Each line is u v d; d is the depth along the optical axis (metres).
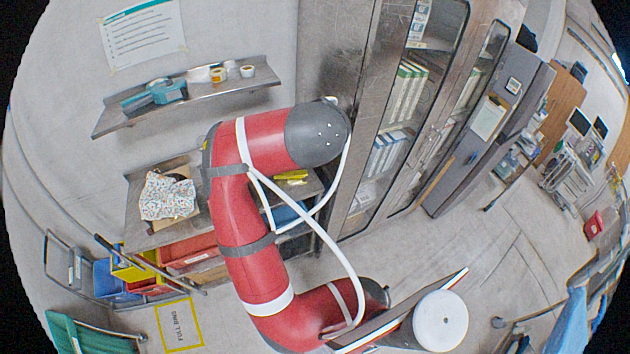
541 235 1.778
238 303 1.286
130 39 0.453
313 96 0.784
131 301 0.996
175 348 0.966
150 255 0.915
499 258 1.610
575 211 2.068
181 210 0.686
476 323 1.215
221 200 0.282
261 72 0.703
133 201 0.742
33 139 0.319
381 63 0.470
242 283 0.310
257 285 0.312
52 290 0.403
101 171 0.689
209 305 1.239
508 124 1.000
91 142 0.581
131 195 0.759
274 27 0.691
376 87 0.524
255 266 0.309
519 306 1.245
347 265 0.229
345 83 0.567
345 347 0.209
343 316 0.376
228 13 0.578
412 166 1.037
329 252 1.503
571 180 1.787
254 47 0.716
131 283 0.922
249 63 0.745
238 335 1.135
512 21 0.534
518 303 1.268
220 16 0.572
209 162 0.276
